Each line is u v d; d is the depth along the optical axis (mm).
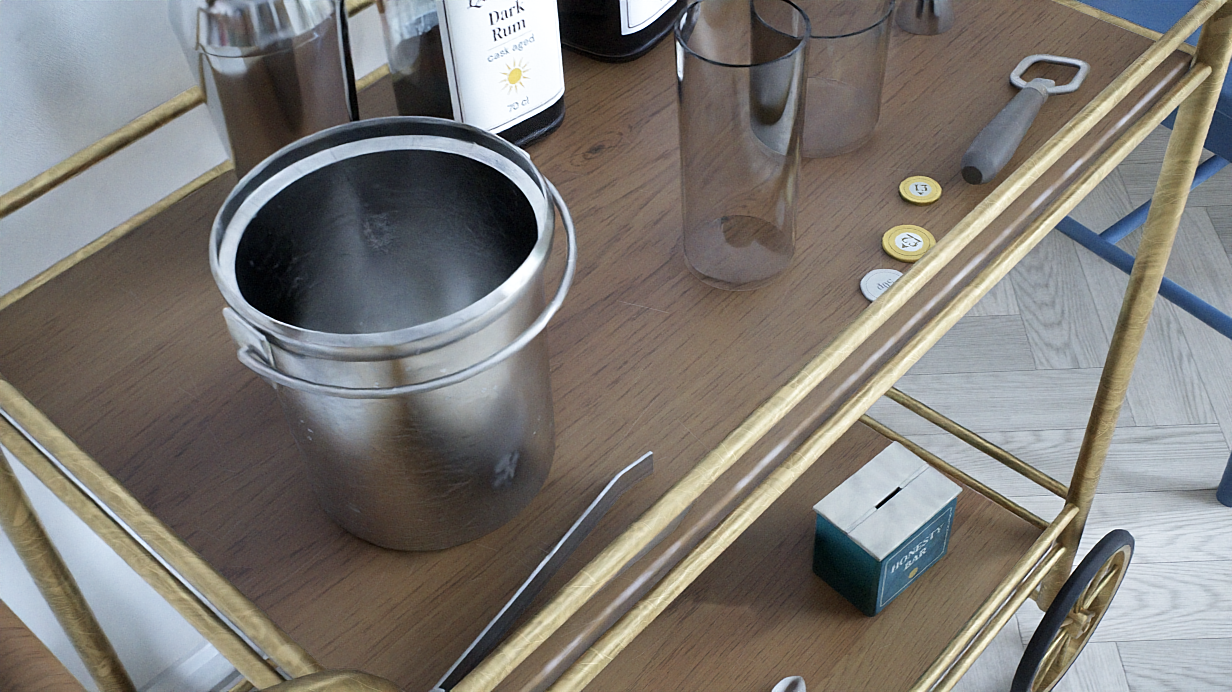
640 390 704
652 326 735
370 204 647
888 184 804
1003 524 1246
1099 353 1651
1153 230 971
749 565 1229
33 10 820
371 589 630
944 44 895
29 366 736
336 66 705
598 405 699
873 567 1135
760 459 670
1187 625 1396
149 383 724
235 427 700
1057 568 1254
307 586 633
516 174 610
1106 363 1076
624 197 807
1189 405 1590
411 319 699
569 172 825
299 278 644
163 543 585
